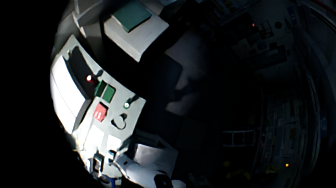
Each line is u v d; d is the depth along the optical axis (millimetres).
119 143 256
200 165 1253
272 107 2600
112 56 789
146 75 1204
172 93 1426
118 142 254
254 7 2251
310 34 1389
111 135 244
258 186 1702
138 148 413
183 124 1381
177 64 1641
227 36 1662
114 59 840
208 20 2958
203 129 1618
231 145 1668
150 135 862
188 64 1820
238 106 2786
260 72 4601
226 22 3078
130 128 341
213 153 1571
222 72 2479
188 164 1120
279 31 2505
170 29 1718
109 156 155
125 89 392
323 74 659
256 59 4197
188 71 1775
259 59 4128
